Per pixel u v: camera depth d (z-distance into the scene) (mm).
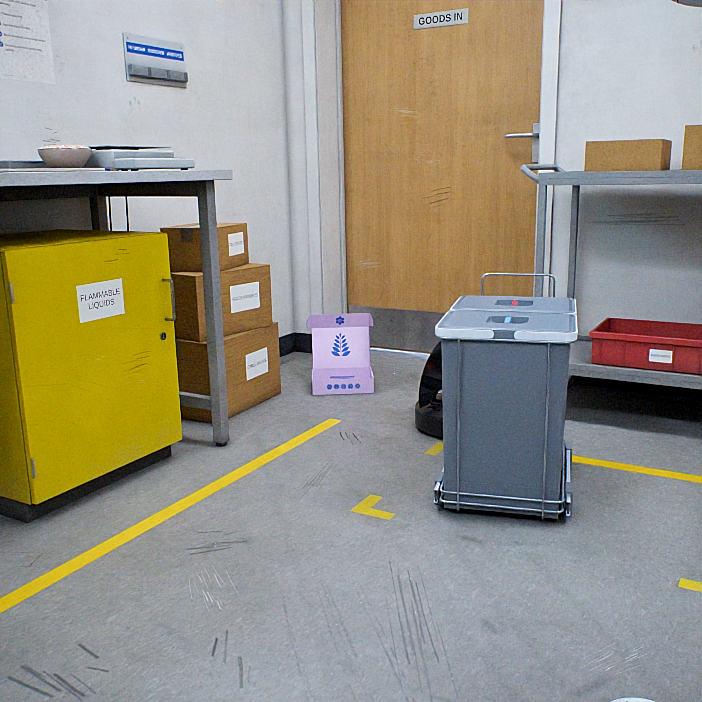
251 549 1858
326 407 2961
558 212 3095
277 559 1808
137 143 2837
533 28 3189
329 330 3302
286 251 3742
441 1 3355
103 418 2152
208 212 2376
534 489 1936
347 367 3292
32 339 1923
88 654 1465
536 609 1583
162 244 2286
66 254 1987
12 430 1963
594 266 3069
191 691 1354
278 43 3523
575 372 2669
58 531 1973
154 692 1353
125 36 2734
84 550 1870
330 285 3783
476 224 3489
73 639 1513
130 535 1942
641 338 2622
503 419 1905
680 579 1687
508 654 1439
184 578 1731
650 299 2990
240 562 1797
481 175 3430
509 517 2001
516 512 1967
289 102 3606
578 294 3124
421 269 3673
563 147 3032
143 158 2197
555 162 3059
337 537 1910
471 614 1570
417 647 1465
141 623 1562
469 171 3453
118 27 2707
